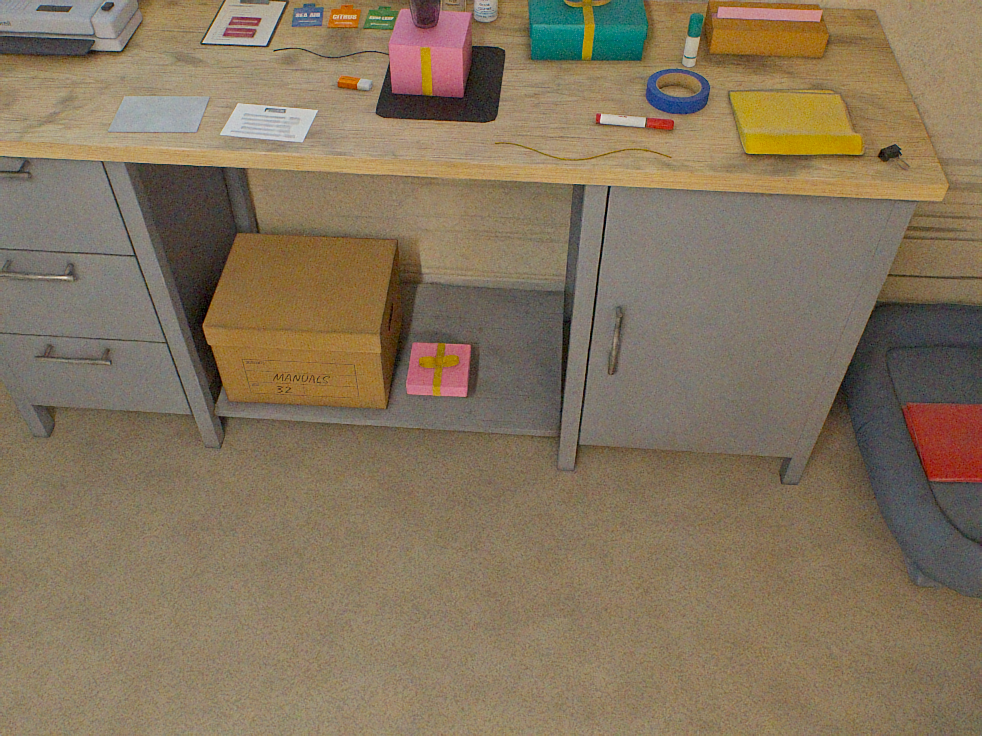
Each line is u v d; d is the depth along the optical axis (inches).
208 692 74.07
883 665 75.75
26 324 79.24
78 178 67.28
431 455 89.85
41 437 91.17
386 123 65.03
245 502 86.16
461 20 66.89
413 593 79.97
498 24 74.46
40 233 71.48
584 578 80.98
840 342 73.48
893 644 76.98
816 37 69.94
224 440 90.99
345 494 86.79
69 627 77.76
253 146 63.13
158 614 78.58
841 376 76.30
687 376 77.76
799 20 71.01
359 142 63.48
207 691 74.12
